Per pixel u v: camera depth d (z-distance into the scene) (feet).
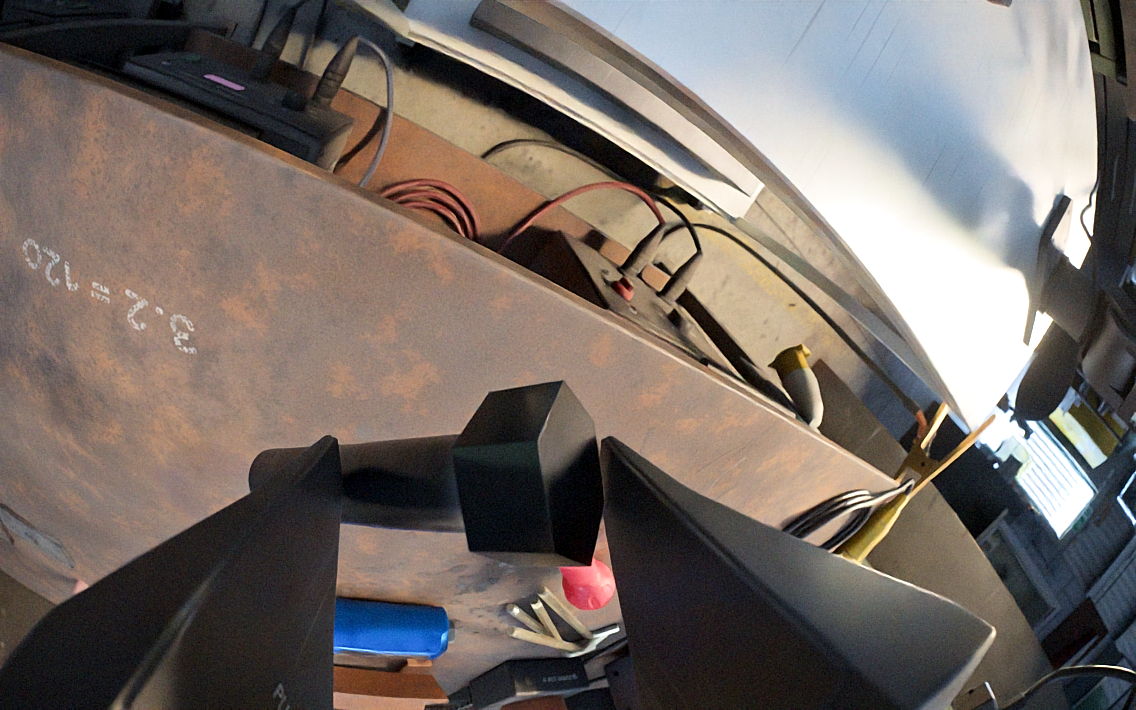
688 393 0.710
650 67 0.309
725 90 0.330
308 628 0.171
